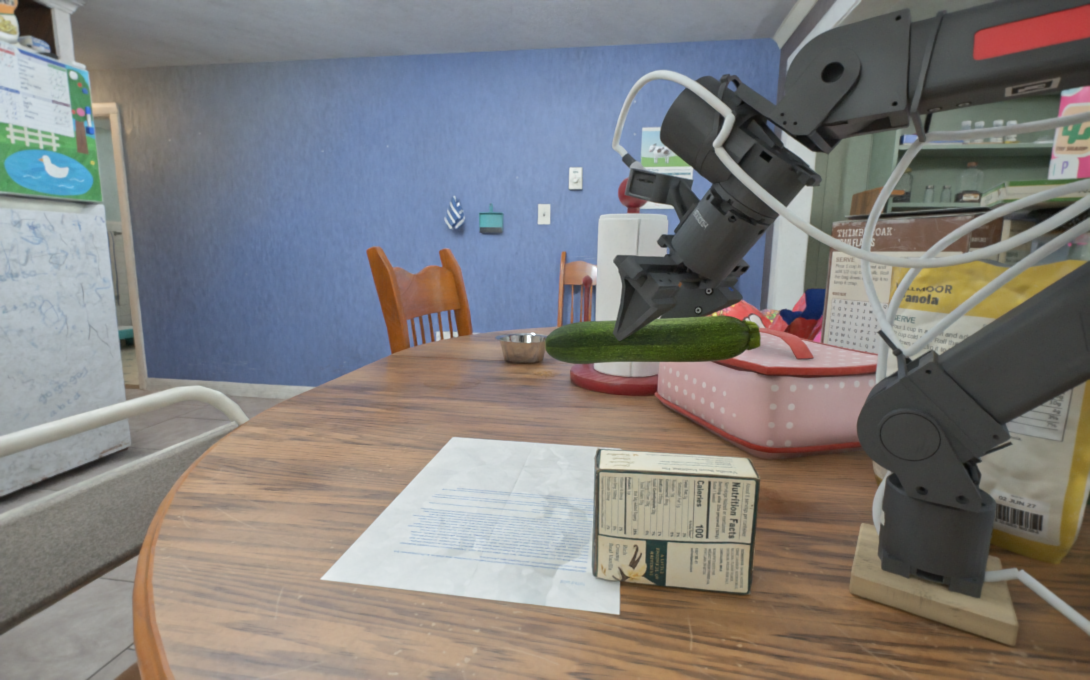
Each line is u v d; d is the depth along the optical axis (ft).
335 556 1.319
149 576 1.228
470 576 1.243
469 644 1.029
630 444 2.123
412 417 2.430
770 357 2.213
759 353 2.305
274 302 11.203
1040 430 1.290
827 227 9.286
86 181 7.394
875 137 8.837
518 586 1.208
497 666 0.975
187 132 10.916
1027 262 1.142
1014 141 7.950
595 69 9.485
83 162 7.343
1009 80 0.987
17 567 1.634
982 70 1.001
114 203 16.974
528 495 1.662
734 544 1.171
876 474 1.720
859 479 1.818
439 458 1.950
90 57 10.328
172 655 0.991
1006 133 1.147
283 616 1.101
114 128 11.109
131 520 1.978
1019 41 0.968
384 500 1.618
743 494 1.143
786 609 1.144
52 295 7.011
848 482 1.792
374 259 4.186
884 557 1.196
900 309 1.617
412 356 3.839
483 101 9.880
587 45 9.400
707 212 1.361
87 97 7.363
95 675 3.999
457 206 10.001
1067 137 2.483
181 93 10.804
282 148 10.645
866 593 1.175
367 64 10.114
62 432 1.930
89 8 8.206
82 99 7.297
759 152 1.241
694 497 1.159
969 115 8.623
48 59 6.846
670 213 9.664
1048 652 1.029
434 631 1.063
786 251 8.567
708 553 1.175
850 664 0.992
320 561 1.297
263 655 0.994
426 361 3.677
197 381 11.785
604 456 1.252
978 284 1.401
